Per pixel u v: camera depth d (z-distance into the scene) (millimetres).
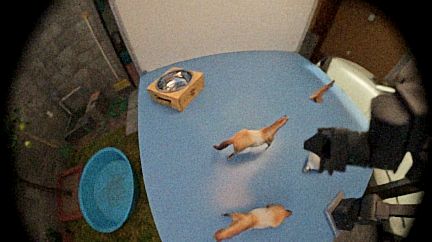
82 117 1425
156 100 527
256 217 215
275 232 280
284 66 758
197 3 434
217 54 800
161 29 500
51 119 815
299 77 694
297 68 769
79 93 1146
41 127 619
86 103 1354
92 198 830
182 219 307
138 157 1134
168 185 358
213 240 277
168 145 428
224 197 344
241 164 396
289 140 441
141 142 433
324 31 1804
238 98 549
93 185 914
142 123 478
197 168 389
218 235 179
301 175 369
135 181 933
